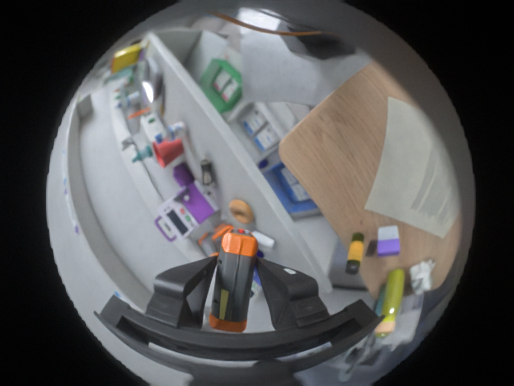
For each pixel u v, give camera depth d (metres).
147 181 0.513
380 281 0.278
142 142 0.536
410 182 0.126
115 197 0.408
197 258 0.605
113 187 0.403
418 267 0.144
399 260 0.200
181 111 0.297
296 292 0.059
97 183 0.324
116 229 0.387
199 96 0.245
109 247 0.314
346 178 0.213
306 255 0.367
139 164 0.488
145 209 0.521
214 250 0.461
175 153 0.387
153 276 0.463
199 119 0.278
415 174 0.113
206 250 0.455
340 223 0.277
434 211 0.096
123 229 0.417
